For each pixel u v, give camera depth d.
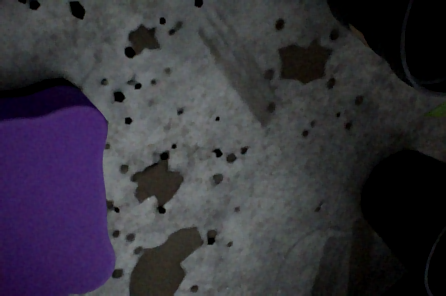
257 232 0.441
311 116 0.421
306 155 0.433
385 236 0.457
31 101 0.313
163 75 0.358
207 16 0.356
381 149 0.464
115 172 0.369
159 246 0.406
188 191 0.399
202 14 0.354
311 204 0.454
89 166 0.324
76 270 0.346
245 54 0.378
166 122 0.372
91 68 0.337
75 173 0.322
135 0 0.333
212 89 0.377
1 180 0.306
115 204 0.378
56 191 0.321
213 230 0.421
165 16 0.345
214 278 0.440
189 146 0.386
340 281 0.504
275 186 0.431
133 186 0.379
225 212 0.420
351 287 0.513
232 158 0.404
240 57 0.377
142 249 0.401
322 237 0.473
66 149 0.315
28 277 0.334
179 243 0.412
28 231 0.323
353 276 0.508
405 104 0.457
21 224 0.320
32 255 0.330
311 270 0.482
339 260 0.493
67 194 0.325
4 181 0.306
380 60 0.429
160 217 0.397
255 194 0.426
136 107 0.359
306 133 0.424
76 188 0.326
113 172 0.369
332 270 0.494
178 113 0.373
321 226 0.468
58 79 0.330
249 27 0.371
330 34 0.401
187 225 0.410
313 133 0.428
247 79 0.386
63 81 0.329
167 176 0.387
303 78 0.404
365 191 0.470
